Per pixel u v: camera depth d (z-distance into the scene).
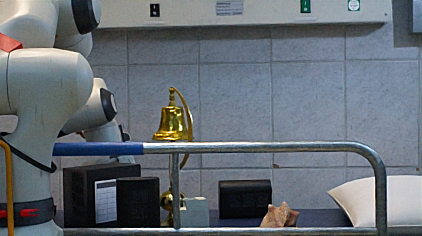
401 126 2.107
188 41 2.146
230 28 2.136
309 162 2.130
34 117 1.198
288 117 2.131
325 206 2.130
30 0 1.333
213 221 1.843
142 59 2.158
